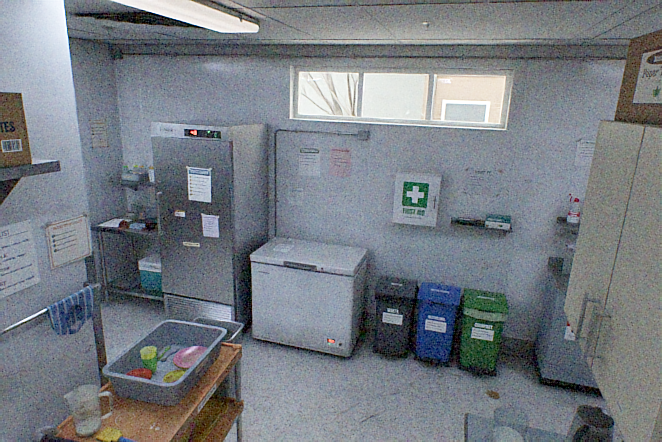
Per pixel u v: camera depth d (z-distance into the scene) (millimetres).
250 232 3964
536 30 2664
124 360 2008
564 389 3490
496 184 3643
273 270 3748
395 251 4048
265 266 3759
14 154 1270
